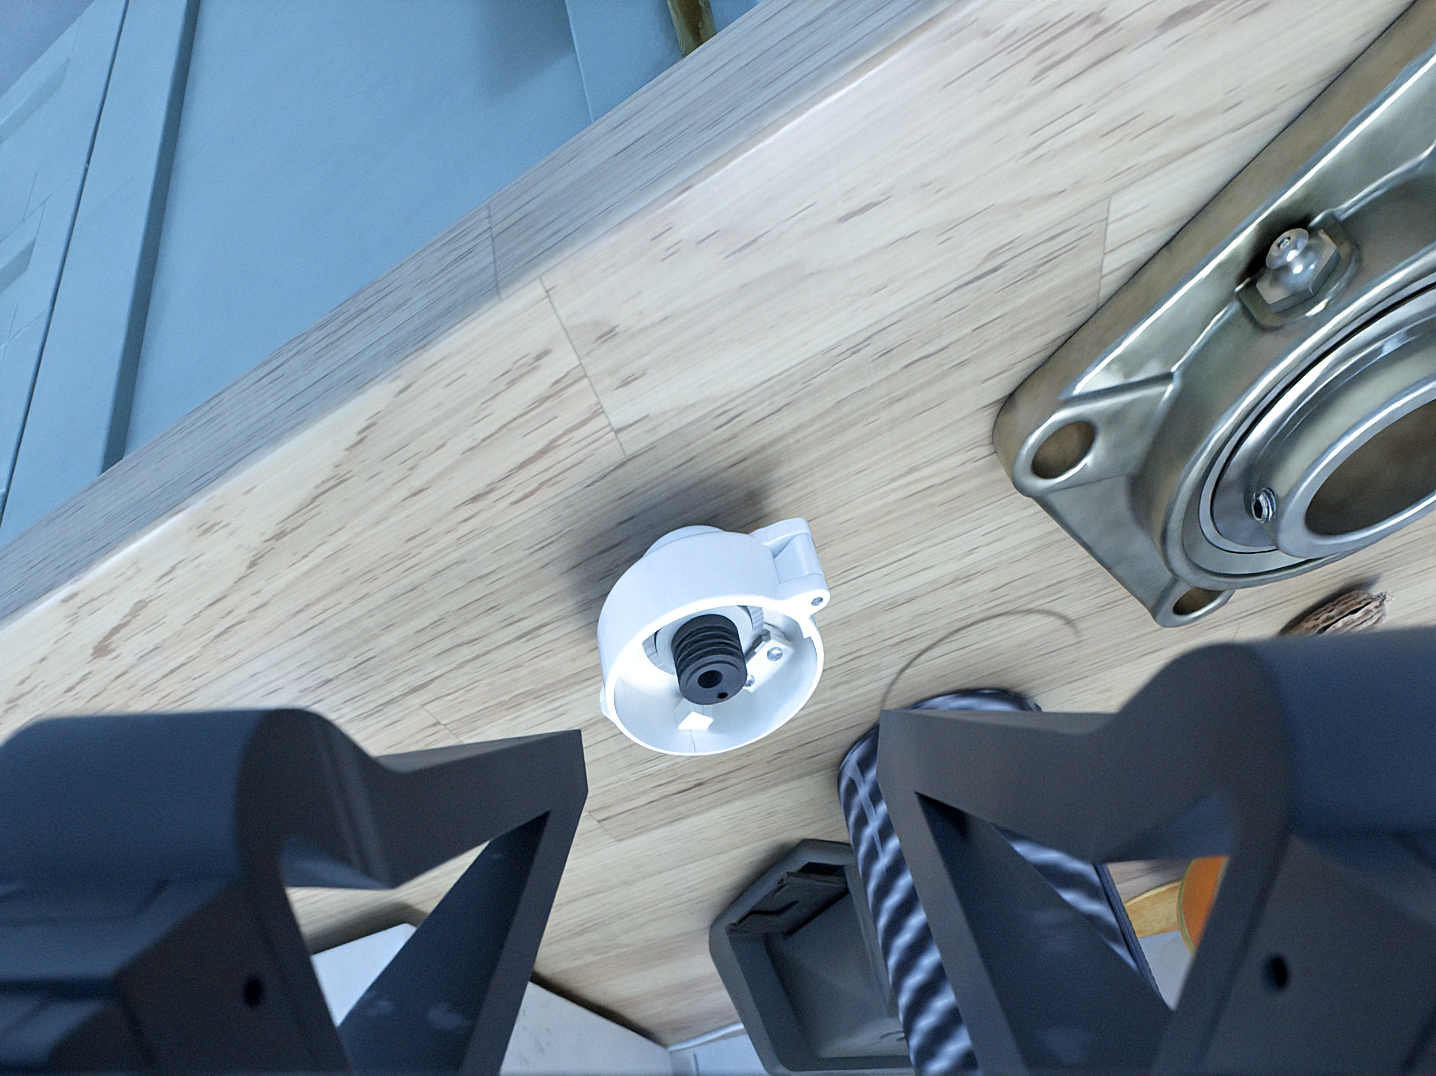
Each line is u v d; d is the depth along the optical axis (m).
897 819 0.106
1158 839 0.053
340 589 0.213
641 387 0.175
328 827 0.057
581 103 0.258
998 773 0.074
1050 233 0.158
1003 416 0.190
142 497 0.197
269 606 0.215
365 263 0.288
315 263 0.306
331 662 0.237
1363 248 0.147
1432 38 0.130
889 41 0.130
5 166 0.573
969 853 0.091
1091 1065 0.072
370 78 0.338
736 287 0.159
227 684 0.240
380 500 0.191
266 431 0.179
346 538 0.199
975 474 0.207
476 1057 0.083
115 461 0.323
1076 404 0.177
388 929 0.382
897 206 0.150
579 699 0.268
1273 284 0.153
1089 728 0.063
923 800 0.097
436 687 0.253
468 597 0.222
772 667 0.226
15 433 0.369
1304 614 0.279
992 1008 0.079
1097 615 0.264
